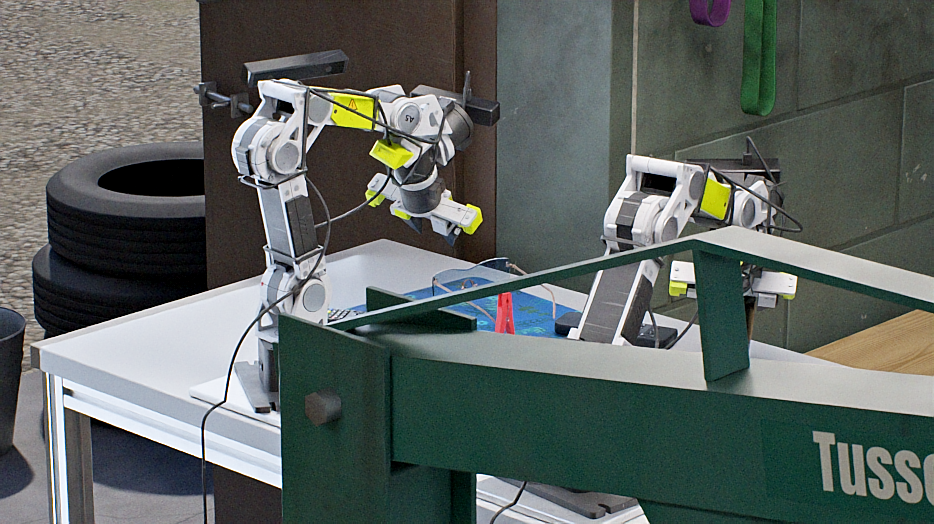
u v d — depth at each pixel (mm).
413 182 3451
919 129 4397
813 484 1425
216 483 4907
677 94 3903
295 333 1696
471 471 1617
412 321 1734
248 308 3782
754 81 3884
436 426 1631
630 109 3827
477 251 4053
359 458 1678
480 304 3796
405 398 1646
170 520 5117
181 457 5439
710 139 3986
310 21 4350
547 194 3920
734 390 1460
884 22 4256
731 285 1492
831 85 4184
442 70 4060
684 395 1478
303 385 1702
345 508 1698
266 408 3335
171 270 5429
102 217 5429
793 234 4195
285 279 3360
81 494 3691
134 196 5473
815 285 4270
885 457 1386
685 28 3884
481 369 1591
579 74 3822
